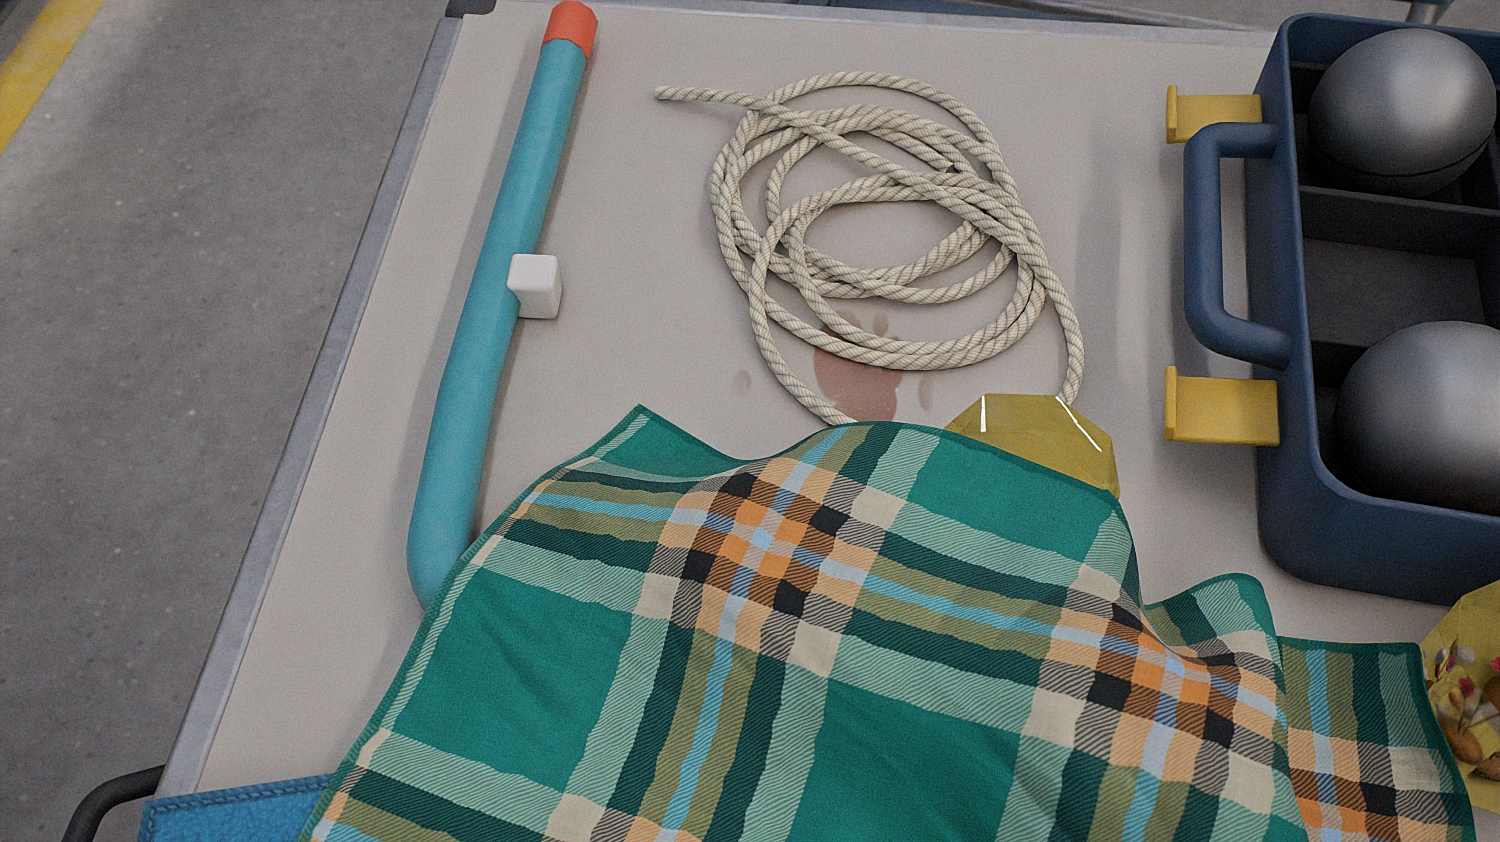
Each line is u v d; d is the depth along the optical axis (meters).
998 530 0.442
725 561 0.431
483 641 0.448
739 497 0.445
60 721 1.198
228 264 1.534
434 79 0.654
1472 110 0.548
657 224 0.599
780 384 0.544
